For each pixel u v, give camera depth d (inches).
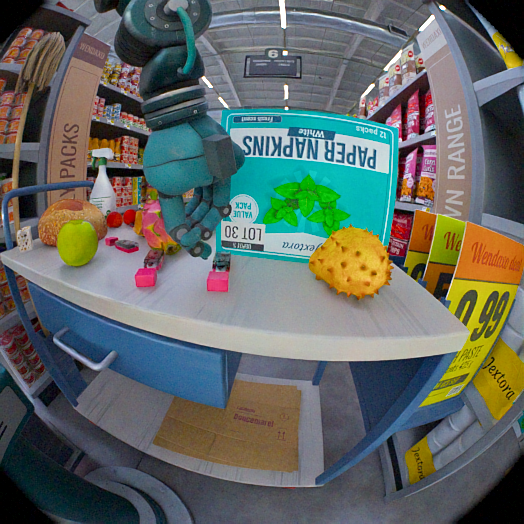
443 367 6.24
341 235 9.31
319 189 11.82
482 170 11.88
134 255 12.77
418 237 13.28
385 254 7.58
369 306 8.25
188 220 9.29
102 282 8.60
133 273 10.03
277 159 11.76
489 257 7.23
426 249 13.41
